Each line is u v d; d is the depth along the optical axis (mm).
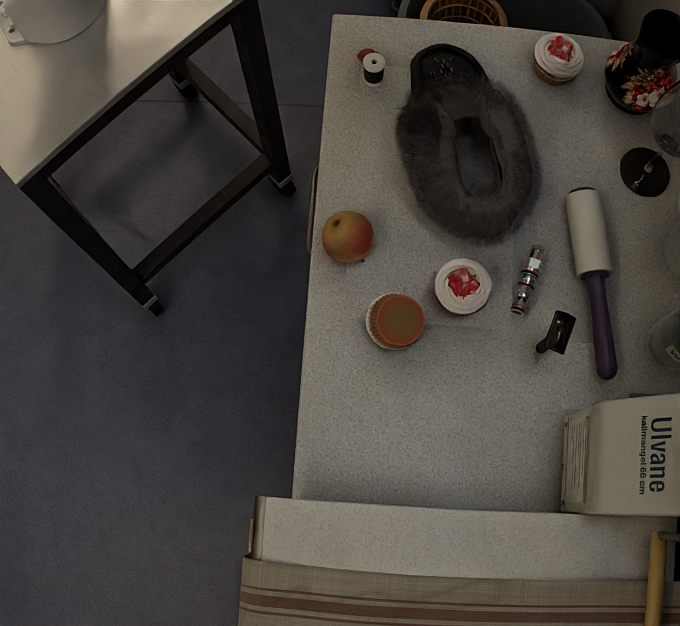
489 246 948
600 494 764
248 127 1665
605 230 954
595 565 807
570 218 966
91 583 1677
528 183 942
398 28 1053
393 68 1040
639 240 987
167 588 1674
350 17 1057
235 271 1816
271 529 821
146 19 1066
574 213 959
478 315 970
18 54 1060
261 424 1746
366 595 804
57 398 1762
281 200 1849
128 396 1761
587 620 794
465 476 932
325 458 938
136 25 1064
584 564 808
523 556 811
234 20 1116
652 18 899
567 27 1756
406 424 945
